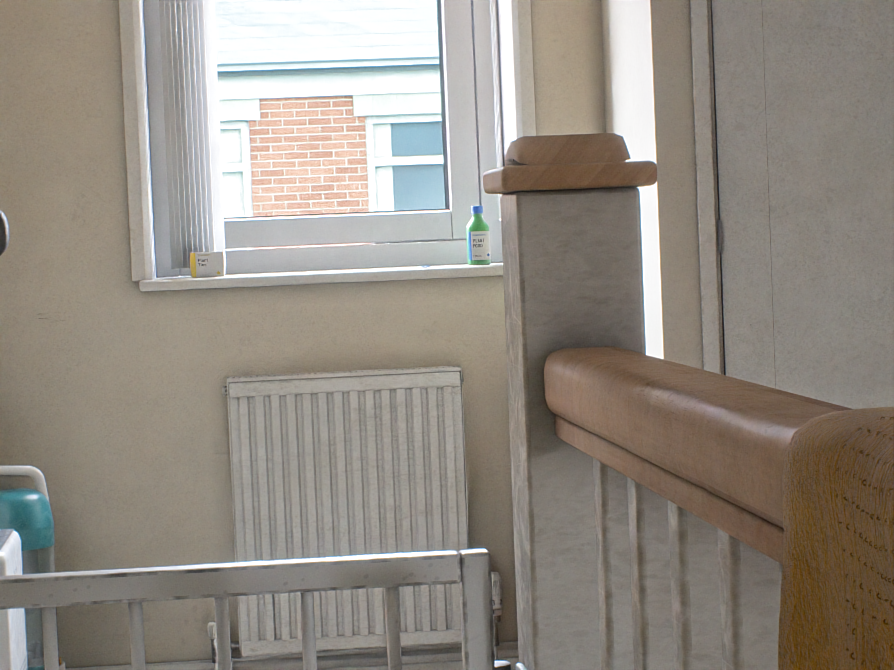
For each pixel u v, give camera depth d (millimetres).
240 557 4796
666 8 4383
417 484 4824
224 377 4862
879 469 766
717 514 1087
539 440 1600
